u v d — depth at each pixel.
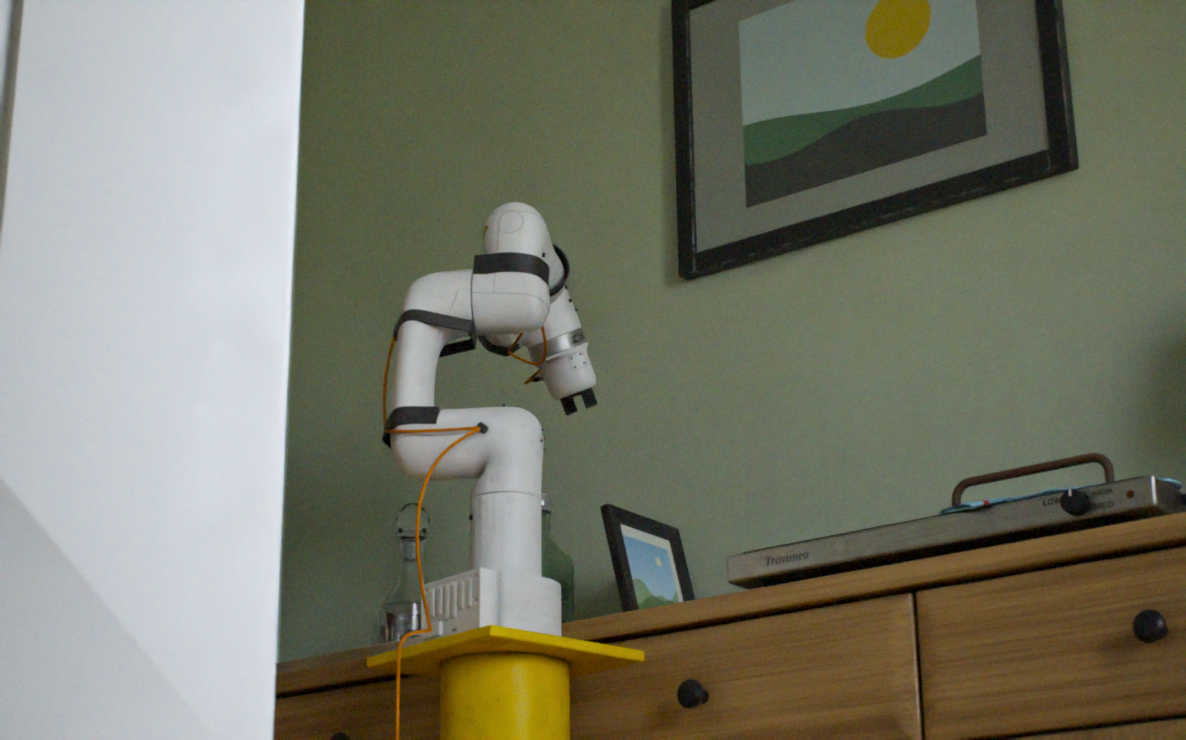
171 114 0.618
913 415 2.677
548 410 3.069
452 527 3.125
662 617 2.272
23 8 0.606
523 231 2.412
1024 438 2.569
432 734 2.438
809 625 2.159
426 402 2.316
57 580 0.558
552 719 2.150
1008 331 2.624
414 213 3.364
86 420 0.576
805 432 2.774
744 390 2.856
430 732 2.440
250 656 0.577
